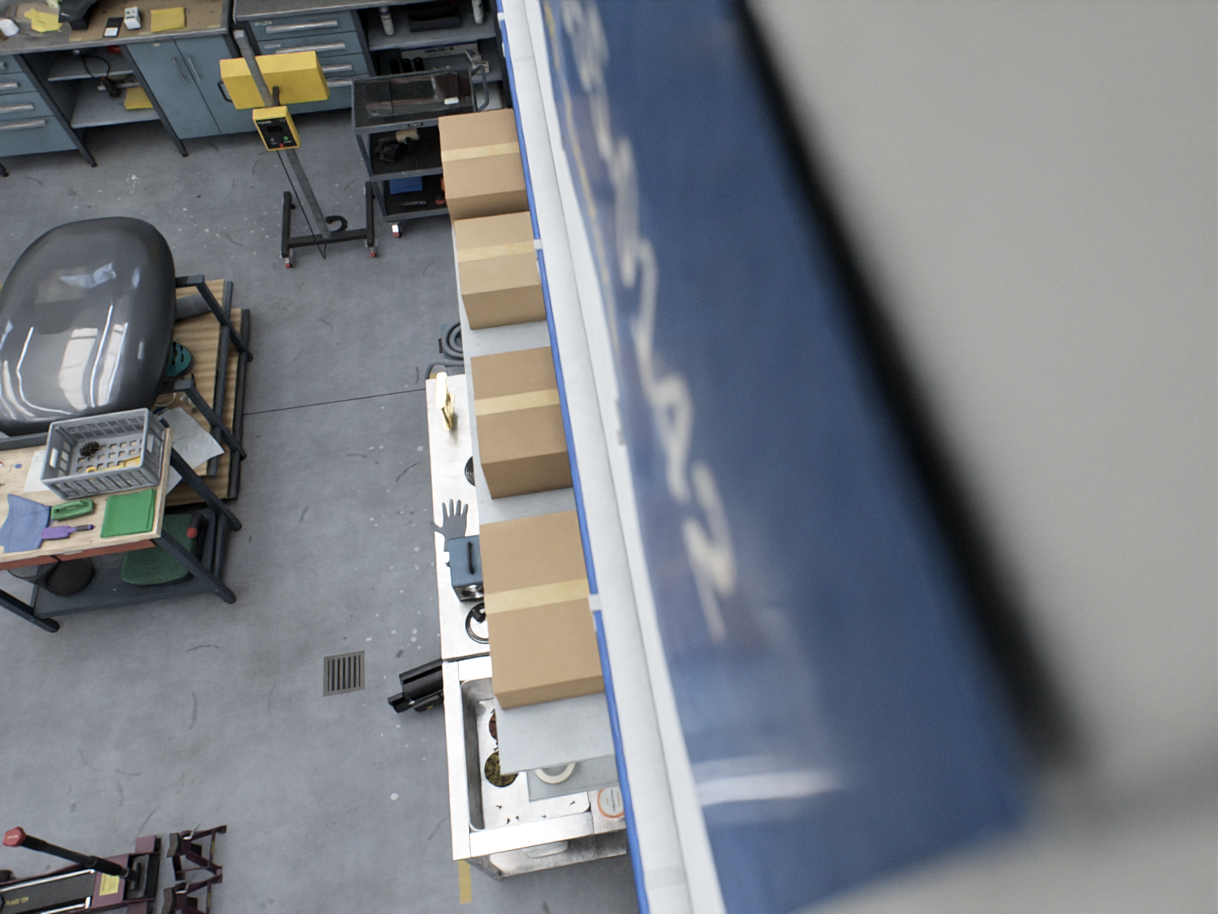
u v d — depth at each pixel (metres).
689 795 1.032
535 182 2.042
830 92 0.243
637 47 0.489
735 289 0.326
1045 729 0.179
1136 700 0.148
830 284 0.267
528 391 2.219
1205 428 0.123
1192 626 0.131
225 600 4.339
